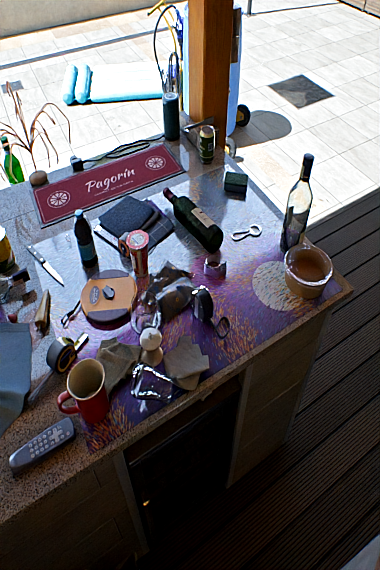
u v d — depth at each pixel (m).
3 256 1.136
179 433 1.062
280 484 1.700
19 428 0.874
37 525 0.907
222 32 1.385
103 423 0.881
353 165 3.253
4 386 0.929
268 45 4.959
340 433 1.840
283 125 3.667
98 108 3.873
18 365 0.970
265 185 3.069
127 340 1.019
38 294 1.118
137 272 1.143
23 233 1.280
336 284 1.142
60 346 0.927
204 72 1.438
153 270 1.175
